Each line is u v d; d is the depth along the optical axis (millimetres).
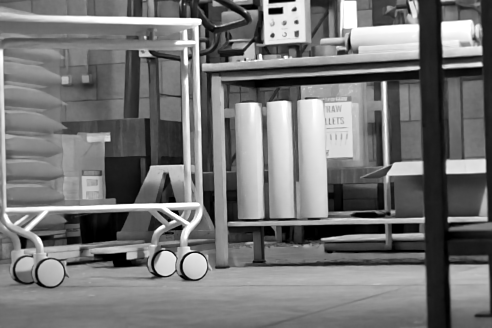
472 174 5688
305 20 8482
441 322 2770
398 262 6036
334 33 9436
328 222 5806
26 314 3807
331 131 8926
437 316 2773
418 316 3418
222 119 5940
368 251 7238
